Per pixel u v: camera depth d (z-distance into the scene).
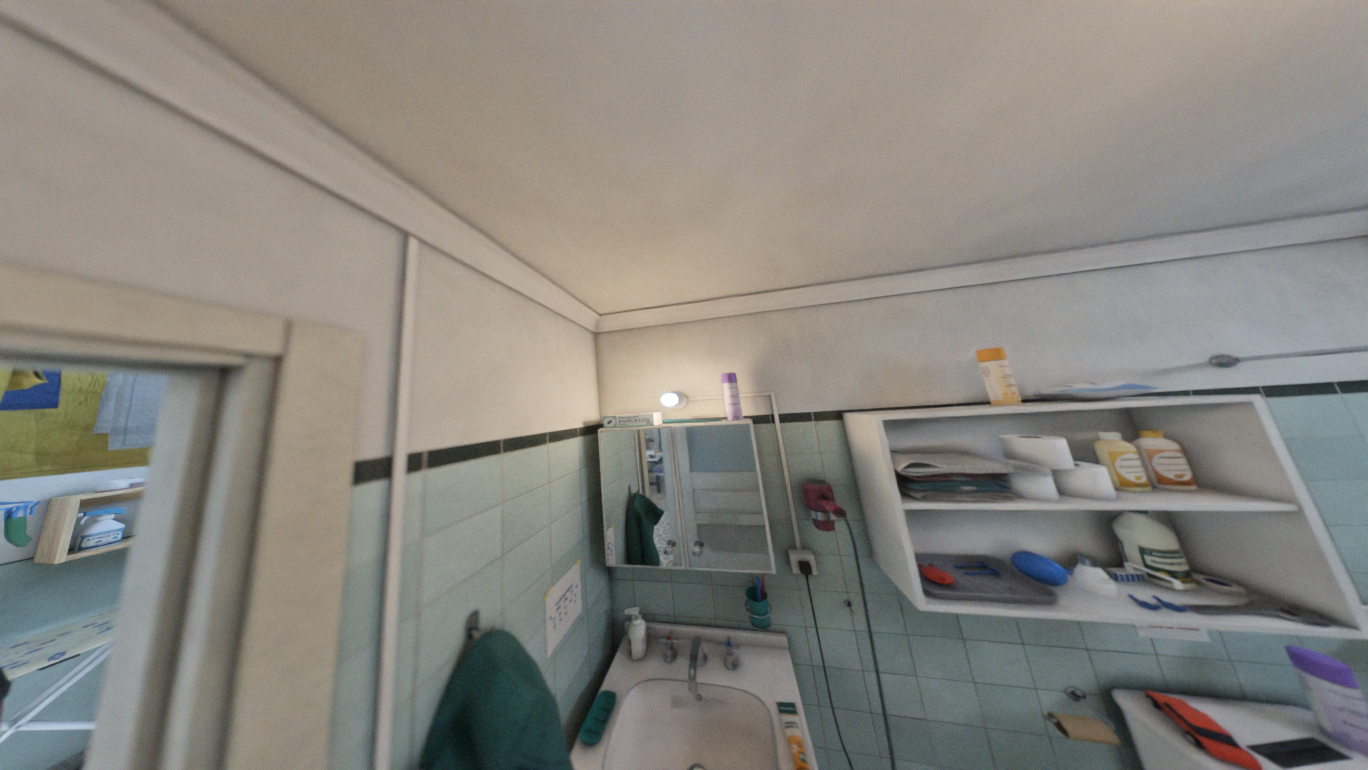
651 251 0.645
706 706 0.705
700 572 0.897
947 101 0.354
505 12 0.251
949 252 0.742
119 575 1.207
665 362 1.027
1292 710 0.597
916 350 0.866
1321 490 0.652
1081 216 0.620
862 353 0.896
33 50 0.214
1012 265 0.809
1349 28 0.305
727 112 0.350
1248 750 0.538
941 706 0.731
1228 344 0.723
